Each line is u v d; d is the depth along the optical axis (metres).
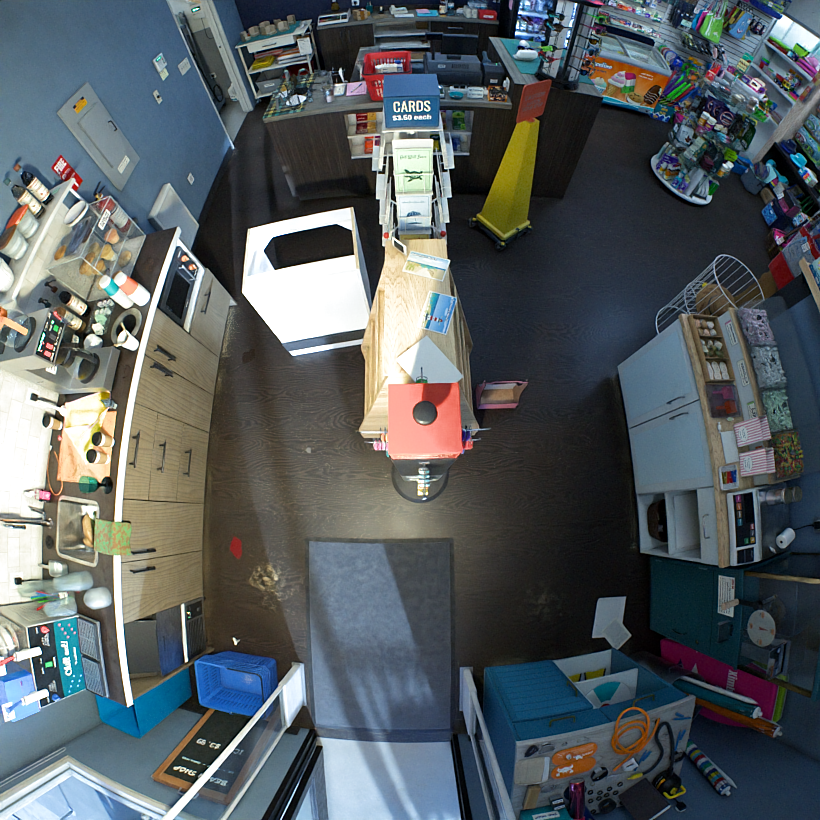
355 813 1.469
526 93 1.448
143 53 1.463
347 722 1.705
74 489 1.280
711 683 1.228
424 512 2.086
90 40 0.979
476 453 2.173
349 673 1.807
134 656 1.252
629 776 0.840
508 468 2.139
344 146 2.273
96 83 1.196
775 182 2.643
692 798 0.661
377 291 1.533
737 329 1.315
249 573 2.003
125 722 1.228
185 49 1.892
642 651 1.732
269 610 1.935
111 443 1.310
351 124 2.232
